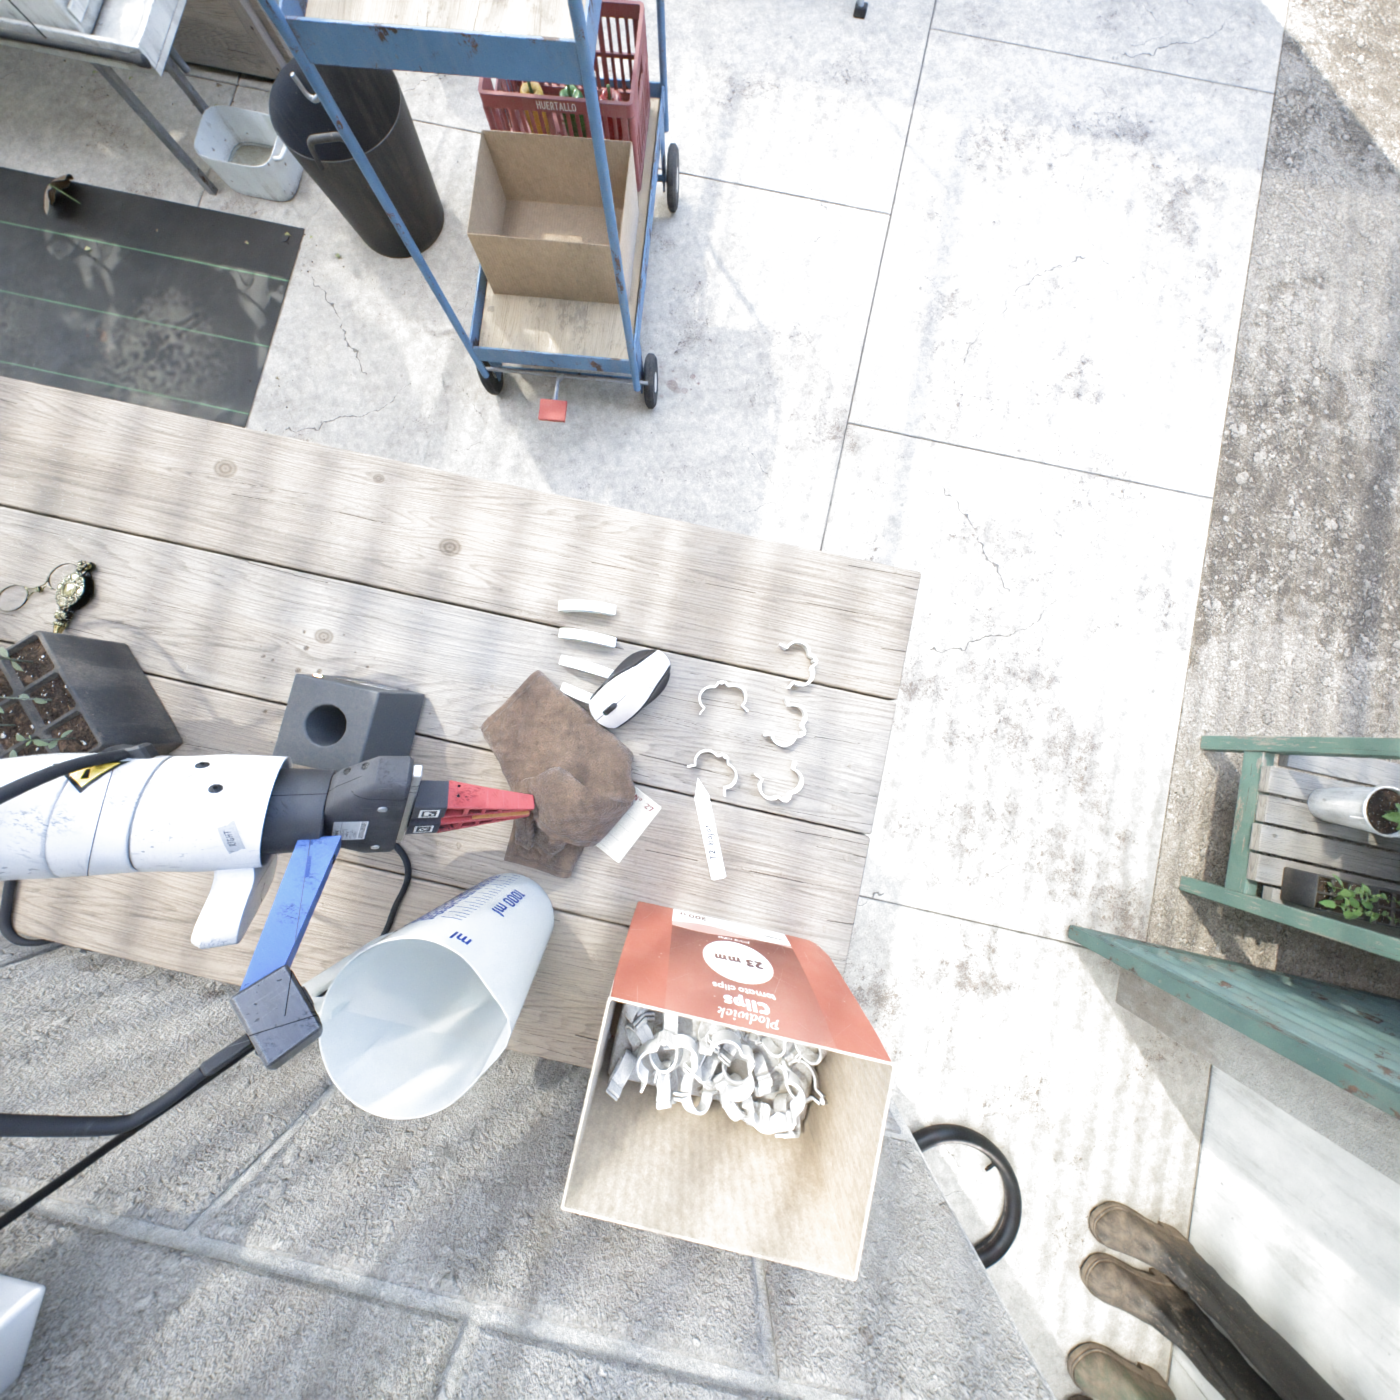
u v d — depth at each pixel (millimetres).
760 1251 260
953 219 1378
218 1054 206
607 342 1144
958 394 1341
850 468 1327
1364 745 960
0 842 194
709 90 1411
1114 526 1312
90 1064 345
